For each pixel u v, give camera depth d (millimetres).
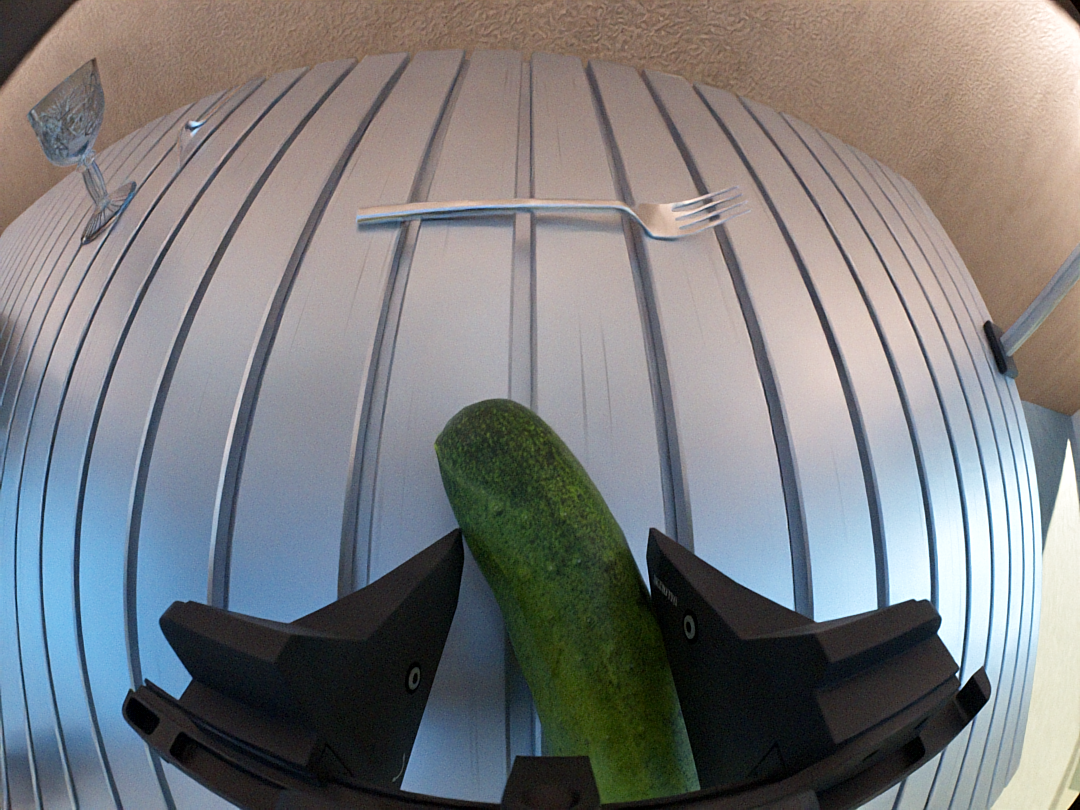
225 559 133
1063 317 671
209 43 358
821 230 246
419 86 273
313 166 218
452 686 119
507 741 112
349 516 142
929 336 222
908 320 224
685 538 152
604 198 222
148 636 101
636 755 78
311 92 270
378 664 69
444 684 119
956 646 123
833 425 176
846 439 173
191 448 140
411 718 79
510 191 217
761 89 527
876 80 411
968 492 169
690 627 83
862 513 158
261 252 185
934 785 71
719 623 71
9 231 208
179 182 213
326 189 216
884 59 355
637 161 245
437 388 163
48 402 130
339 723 53
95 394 140
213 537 128
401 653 78
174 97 429
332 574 130
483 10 445
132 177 223
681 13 426
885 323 216
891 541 152
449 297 182
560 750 88
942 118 394
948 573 145
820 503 158
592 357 176
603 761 79
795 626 62
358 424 155
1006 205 469
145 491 128
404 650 79
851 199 284
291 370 160
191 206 206
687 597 87
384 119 246
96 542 110
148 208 201
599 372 173
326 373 161
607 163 239
